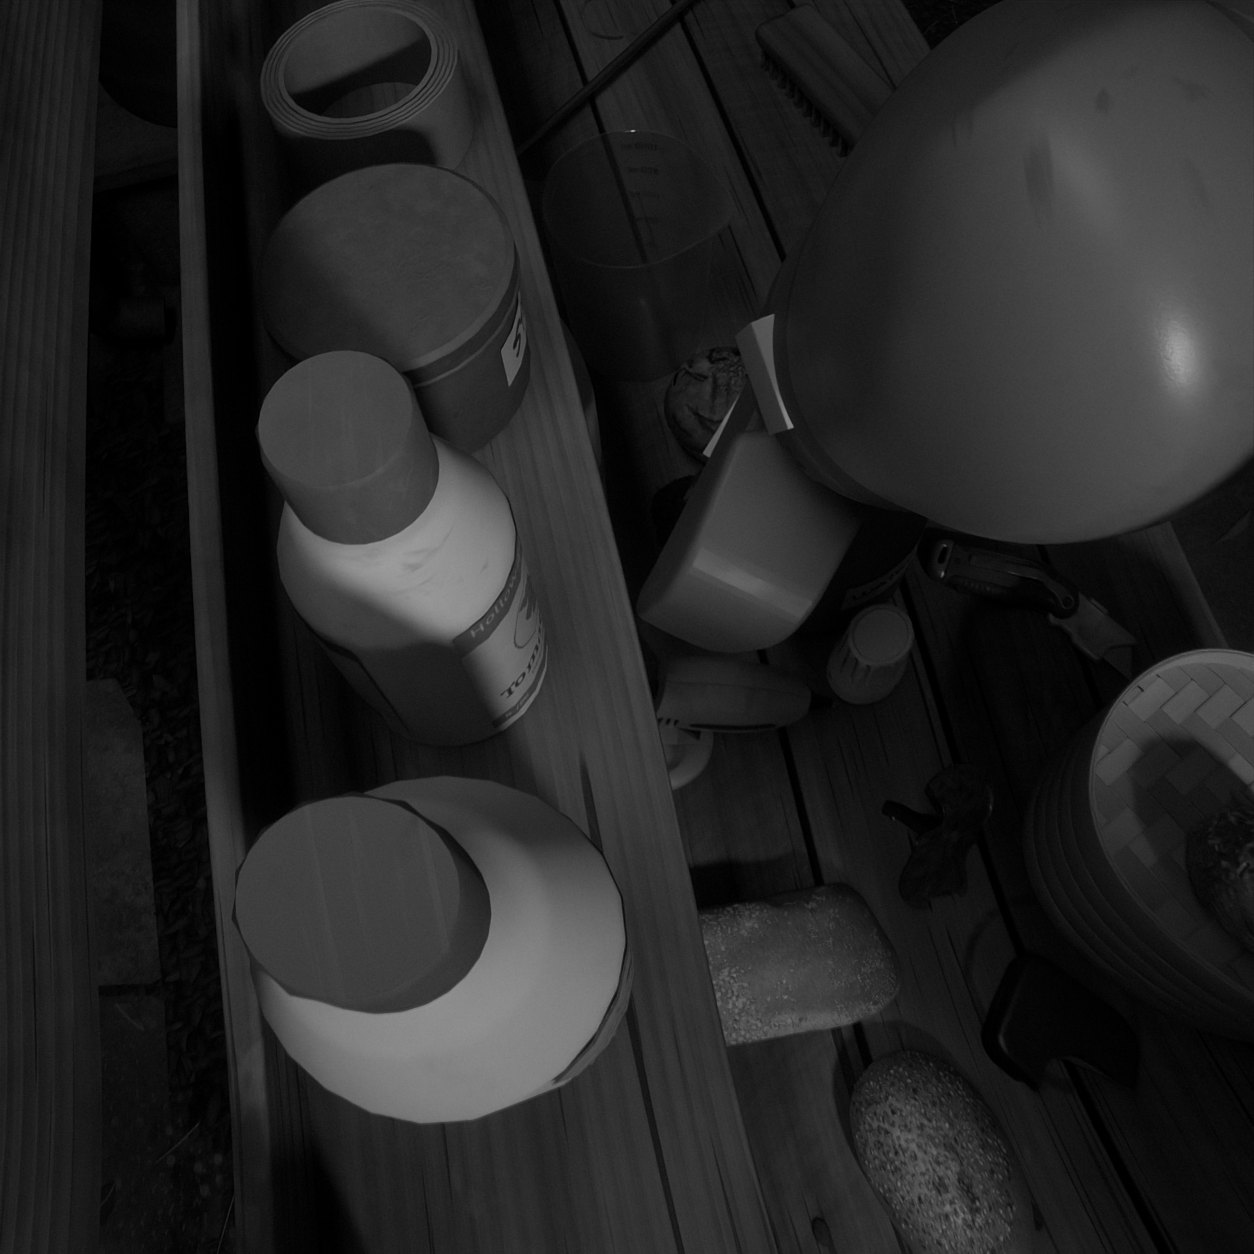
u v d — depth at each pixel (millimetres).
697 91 1020
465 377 432
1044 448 196
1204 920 422
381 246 450
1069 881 481
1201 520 1310
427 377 418
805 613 369
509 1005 182
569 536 434
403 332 422
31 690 211
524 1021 186
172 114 1800
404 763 385
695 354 849
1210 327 176
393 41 597
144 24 1651
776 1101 493
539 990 187
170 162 1805
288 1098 285
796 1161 475
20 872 179
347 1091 197
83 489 271
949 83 225
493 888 194
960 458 219
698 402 755
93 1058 175
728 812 617
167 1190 1059
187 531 1715
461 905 162
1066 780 499
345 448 277
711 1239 259
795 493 383
